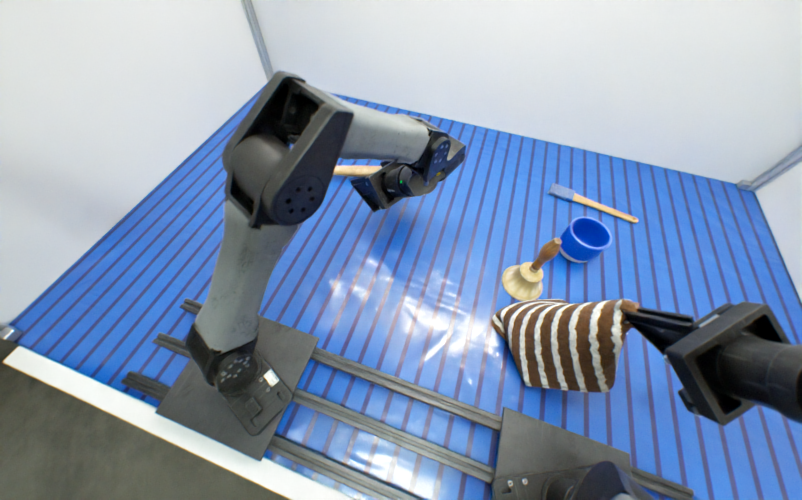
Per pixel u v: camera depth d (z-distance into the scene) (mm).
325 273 629
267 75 996
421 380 521
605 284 629
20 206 527
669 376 533
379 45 819
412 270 638
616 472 325
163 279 614
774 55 587
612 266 653
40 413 1178
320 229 691
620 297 614
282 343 524
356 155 337
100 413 1183
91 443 1129
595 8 618
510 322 531
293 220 295
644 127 764
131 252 647
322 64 920
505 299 606
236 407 461
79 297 589
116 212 680
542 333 473
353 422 467
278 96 295
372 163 813
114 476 1078
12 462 1093
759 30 567
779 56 586
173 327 561
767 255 677
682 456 469
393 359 539
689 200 764
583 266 652
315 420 485
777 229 702
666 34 614
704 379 286
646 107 728
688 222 725
